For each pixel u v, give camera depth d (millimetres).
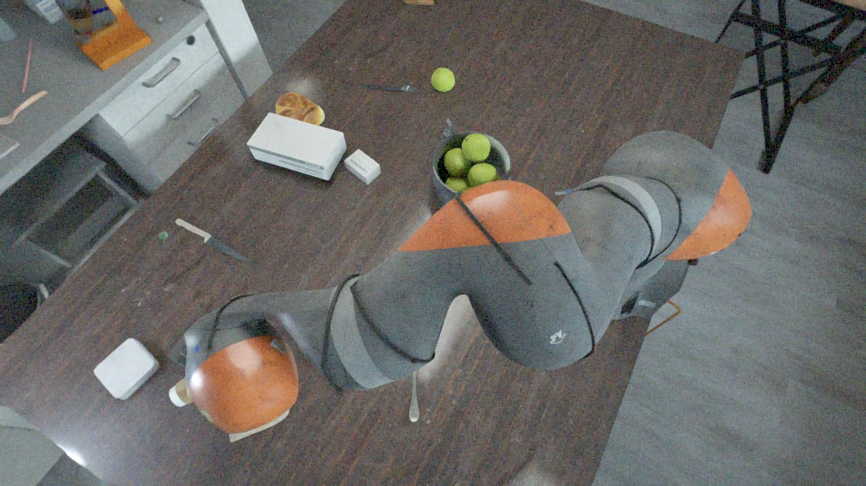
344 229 1152
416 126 1306
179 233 1156
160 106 1410
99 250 1137
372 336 480
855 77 2409
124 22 1261
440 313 497
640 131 1283
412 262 477
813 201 2059
